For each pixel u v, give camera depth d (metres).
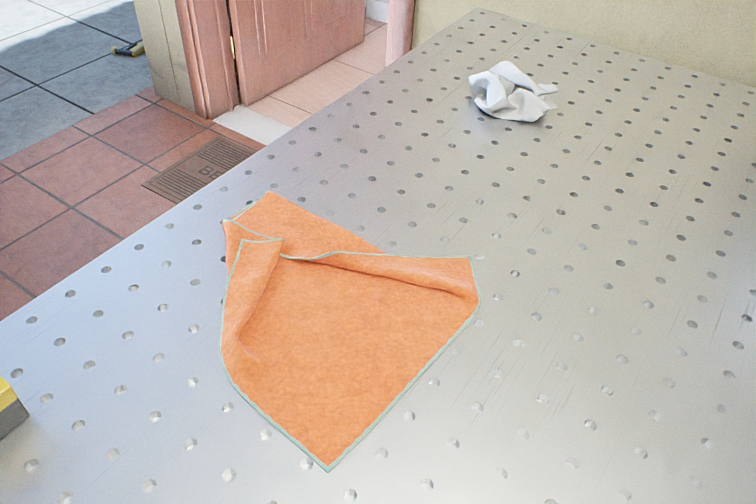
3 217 1.960
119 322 0.687
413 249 0.792
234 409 0.612
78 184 2.097
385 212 0.845
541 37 1.279
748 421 0.624
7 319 0.684
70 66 2.702
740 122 1.057
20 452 0.571
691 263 0.793
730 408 0.635
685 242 0.822
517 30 1.300
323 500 0.548
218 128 2.382
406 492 0.557
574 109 1.068
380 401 0.622
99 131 2.339
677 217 0.861
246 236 0.788
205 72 2.280
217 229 0.807
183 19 2.159
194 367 0.647
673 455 0.593
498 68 1.074
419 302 0.723
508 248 0.801
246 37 2.321
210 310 0.705
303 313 0.704
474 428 0.607
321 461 0.573
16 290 1.736
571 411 0.625
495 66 1.075
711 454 0.596
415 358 0.663
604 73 1.171
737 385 0.656
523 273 0.768
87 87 2.572
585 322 0.713
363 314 0.706
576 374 0.659
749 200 0.896
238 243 0.774
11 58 2.736
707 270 0.784
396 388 0.635
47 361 0.645
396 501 0.550
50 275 1.784
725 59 1.258
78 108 2.450
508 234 0.821
